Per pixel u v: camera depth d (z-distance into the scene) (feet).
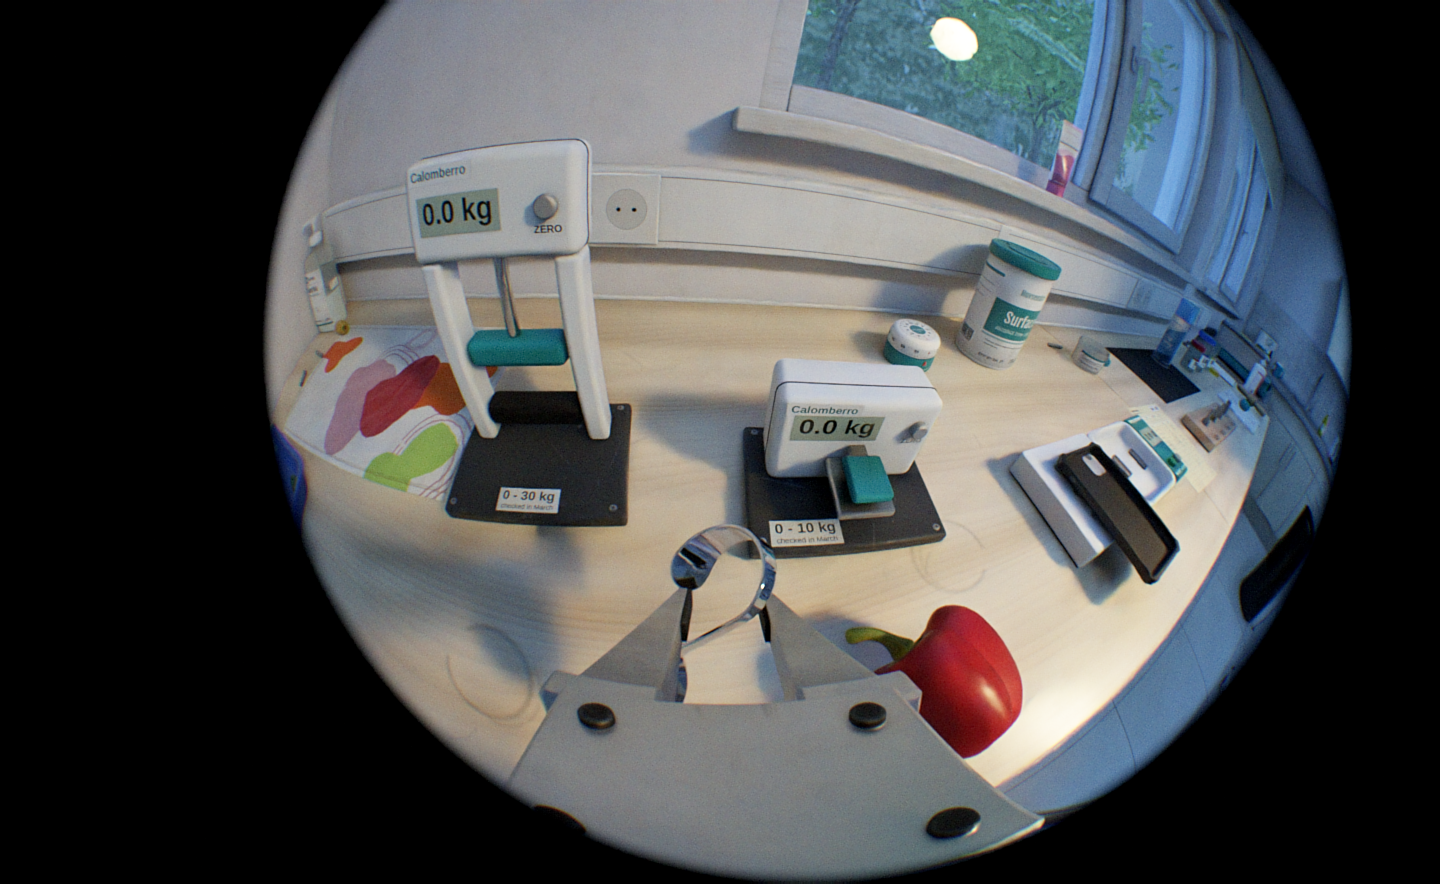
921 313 2.025
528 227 0.518
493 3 0.648
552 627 0.468
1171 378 2.151
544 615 0.482
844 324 1.756
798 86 1.488
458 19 0.602
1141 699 1.374
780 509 0.806
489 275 1.327
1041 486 0.946
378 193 0.776
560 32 0.873
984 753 0.351
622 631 0.518
